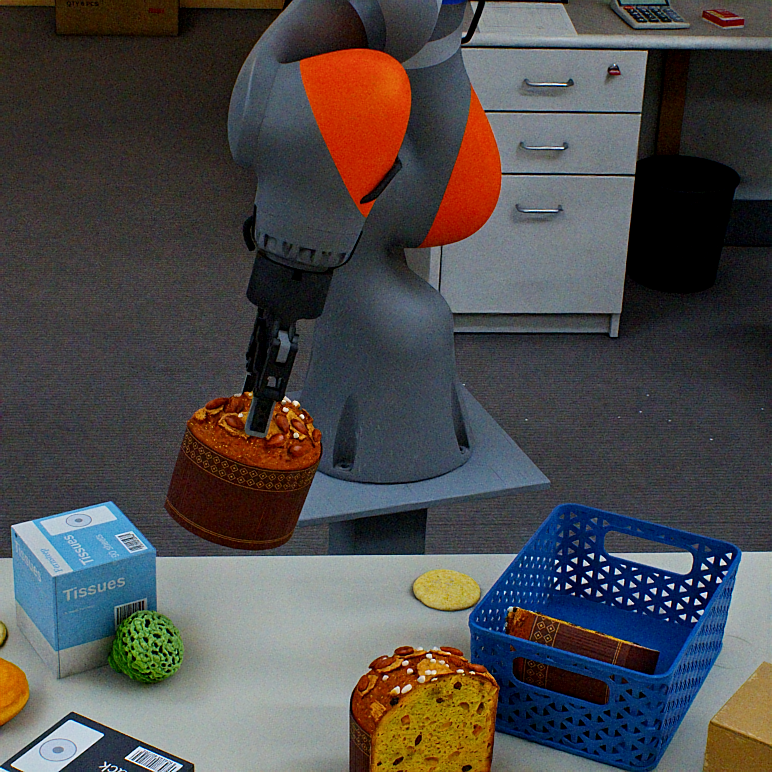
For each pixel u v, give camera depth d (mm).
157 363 4221
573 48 4083
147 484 3729
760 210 4923
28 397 4049
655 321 4524
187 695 1859
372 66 1707
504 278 4305
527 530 3622
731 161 4864
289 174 1720
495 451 2425
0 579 2036
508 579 1879
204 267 4723
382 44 1825
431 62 2095
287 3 1843
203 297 4556
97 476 3751
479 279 4302
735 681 1914
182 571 2064
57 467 3778
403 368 2305
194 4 6899
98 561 1850
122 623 1866
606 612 2007
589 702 1761
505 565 2099
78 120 5712
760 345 4423
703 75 4753
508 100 4114
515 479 2361
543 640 1768
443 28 2071
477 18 2092
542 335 4429
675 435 3997
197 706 1844
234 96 1739
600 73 4102
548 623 1770
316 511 2272
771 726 1680
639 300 4634
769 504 3746
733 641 1979
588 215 4250
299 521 2255
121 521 1920
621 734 1760
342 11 1797
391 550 2465
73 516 1925
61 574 1826
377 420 2321
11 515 3603
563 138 4163
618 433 3996
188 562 2081
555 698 1774
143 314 4455
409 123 2153
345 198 1730
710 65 4742
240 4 6912
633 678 1722
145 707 1839
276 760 1772
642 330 4475
